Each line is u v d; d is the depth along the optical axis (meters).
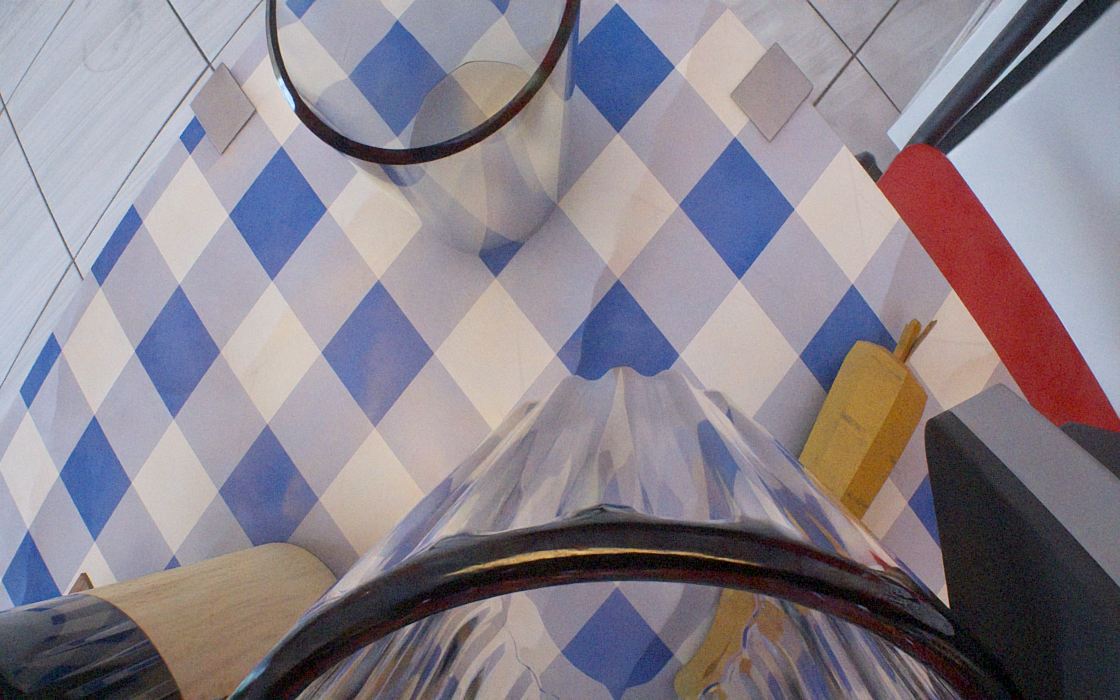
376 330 0.271
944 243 0.557
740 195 0.271
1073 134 0.594
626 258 0.270
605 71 0.276
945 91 0.742
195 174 0.279
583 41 0.277
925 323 0.265
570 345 0.269
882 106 1.025
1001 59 0.463
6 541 0.270
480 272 0.272
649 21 0.277
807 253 0.268
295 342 0.272
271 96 0.280
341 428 0.269
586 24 0.277
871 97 1.026
